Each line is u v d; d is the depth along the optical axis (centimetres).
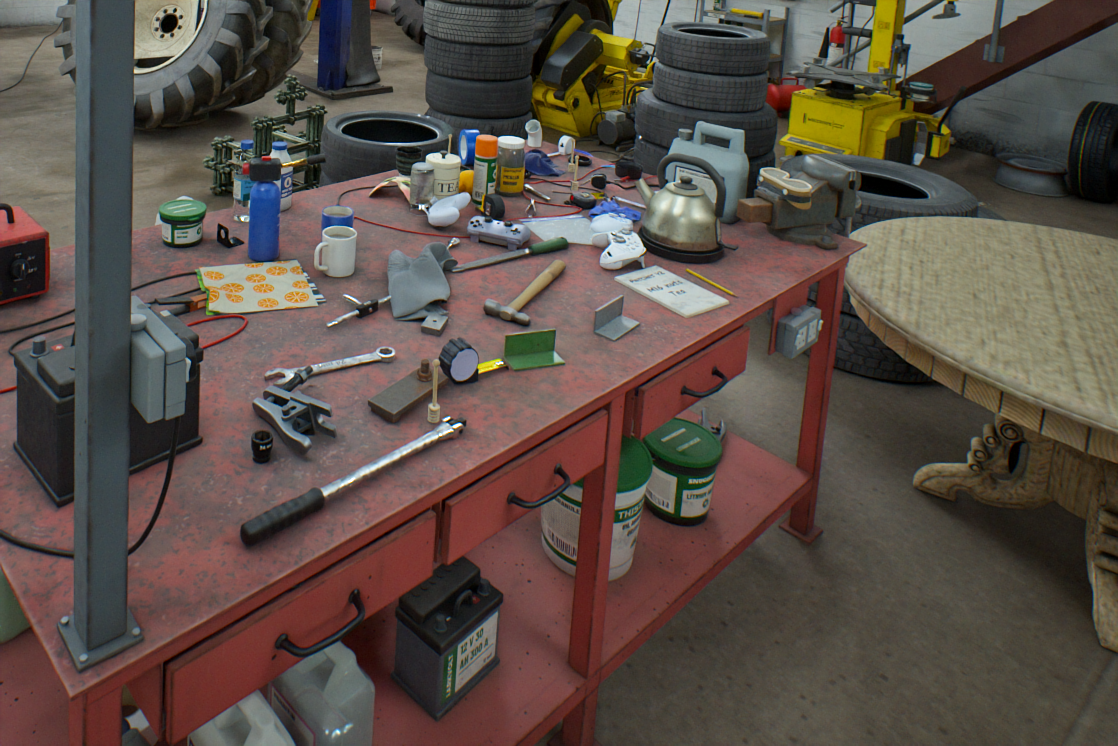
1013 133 647.0
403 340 178.5
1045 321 235.5
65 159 548.6
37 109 659.3
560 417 154.9
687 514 224.6
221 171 490.1
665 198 229.4
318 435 146.5
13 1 986.5
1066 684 207.5
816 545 248.7
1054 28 550.2
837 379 336.7
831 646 215.0
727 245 225.1
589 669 180.2
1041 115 633.0
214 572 116.6
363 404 155.9
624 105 683.3
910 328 229.0
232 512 127.8
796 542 249.5
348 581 127.5
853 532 254.6
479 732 167.7
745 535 223.3
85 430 100.1
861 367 337.3
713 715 195.2
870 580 236.7
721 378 192.5
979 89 650.7
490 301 190.8
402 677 176.1
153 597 112.1
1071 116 619.1
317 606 124.1
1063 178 574.5
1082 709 201.2
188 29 608.8
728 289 209.3
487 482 146.6
